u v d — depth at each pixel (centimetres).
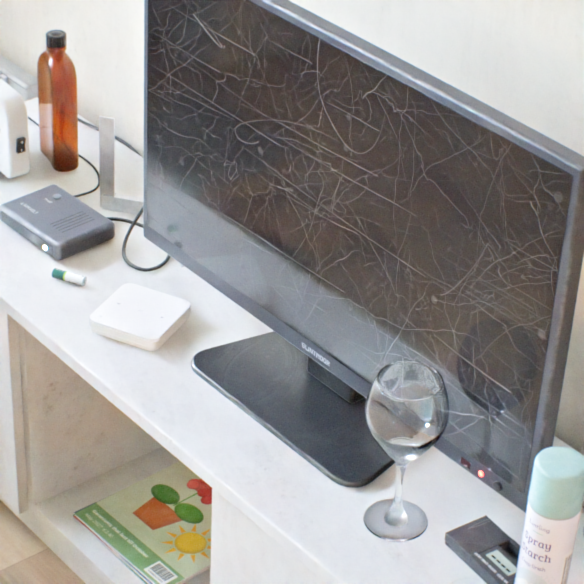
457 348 188.8
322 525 195.5
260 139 205.0
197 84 211.7
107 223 242.8
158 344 222.4
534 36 193.6
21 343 239.2
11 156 253.6
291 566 197.5
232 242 217.2
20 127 252.0
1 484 256.3
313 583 194.9
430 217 185.1
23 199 247.4
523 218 173.6
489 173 175.4
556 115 195.1
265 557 201.5
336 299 203.6
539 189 170.3
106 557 245.7
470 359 187.7
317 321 208.2
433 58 208.3
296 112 197.7
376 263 195.2
